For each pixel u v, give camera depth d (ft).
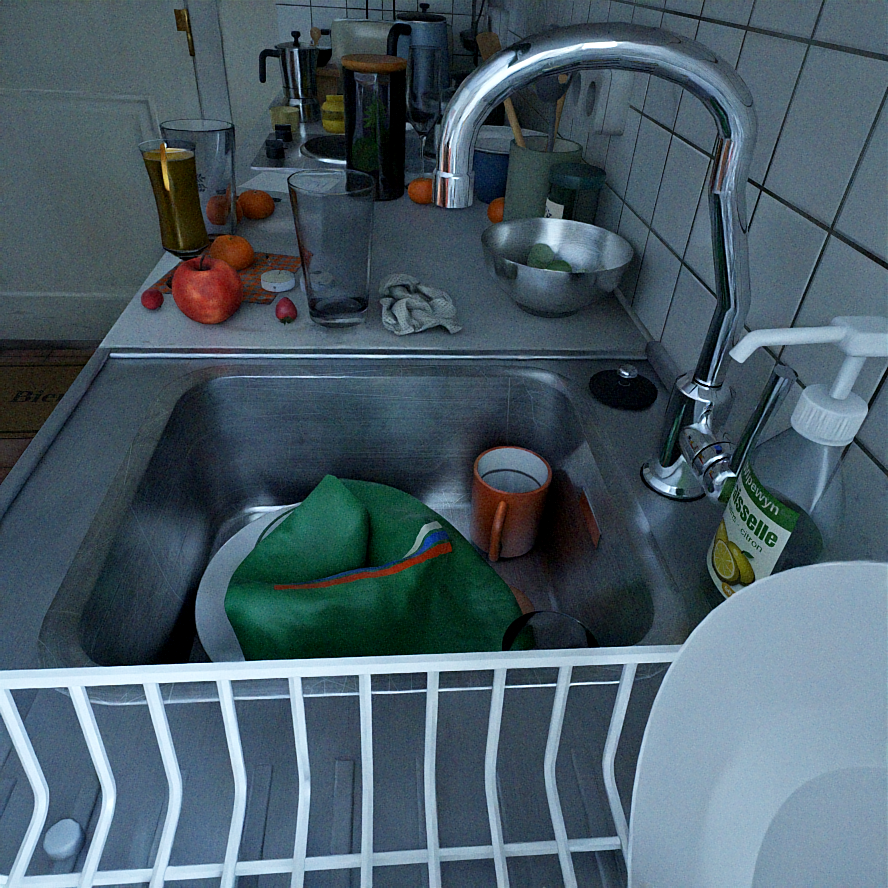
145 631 1.652
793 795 0.667
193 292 2.217
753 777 0.698
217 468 2.229
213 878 0.978
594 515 1.821
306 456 2.299
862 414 1.099
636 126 2.547
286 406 2.184
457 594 1.937
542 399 2.212
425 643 1.806
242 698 1.209
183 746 1.135
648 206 2.439
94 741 0.941
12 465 6.152
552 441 2.230
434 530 1.953
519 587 2.166
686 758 0.784
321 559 1.920
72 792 1.065
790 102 1.588
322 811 1.062
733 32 1.842
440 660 0.926
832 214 1.443
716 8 1.933
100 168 6.704
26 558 1.455
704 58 1.150
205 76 6.258
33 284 7.371
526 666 0.937
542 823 1.064
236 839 0.968
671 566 1.536
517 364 2.264
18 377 7.321
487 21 5.204
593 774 1.126
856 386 1.375
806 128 1.529
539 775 1.127
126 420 1.886
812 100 1.507
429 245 3.085
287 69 4.845
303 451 2.287
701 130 2.030
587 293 2.322
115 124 6.474
